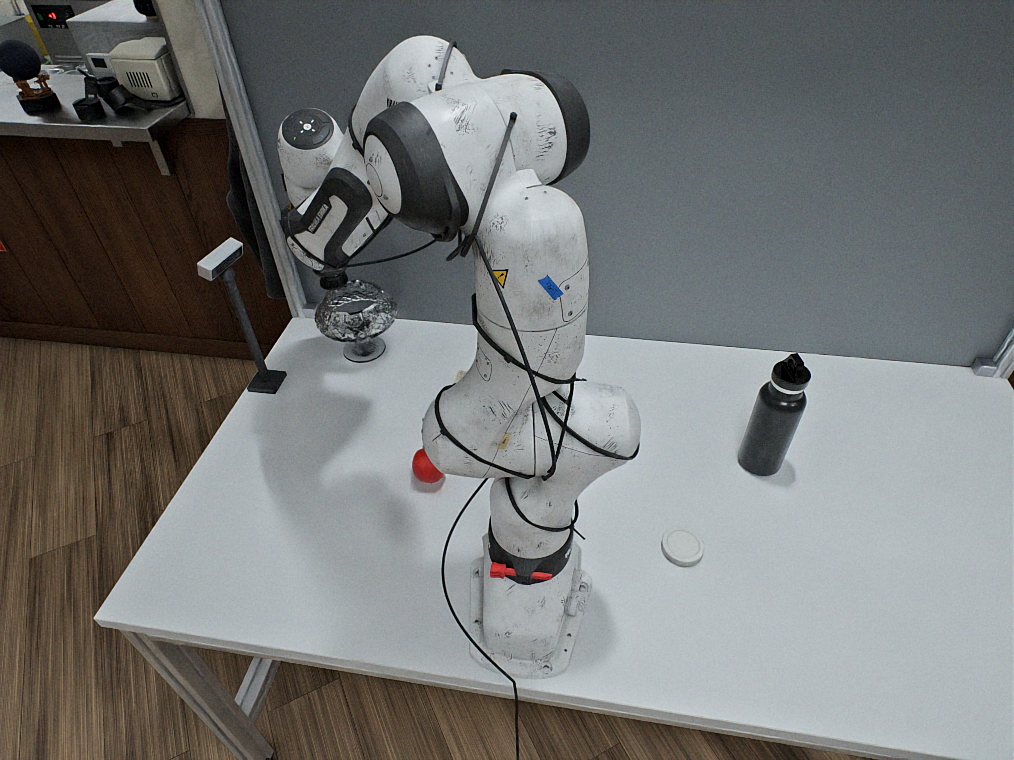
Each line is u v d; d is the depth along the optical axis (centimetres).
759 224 118.2
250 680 140.3
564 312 58.9
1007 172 105.1
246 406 128.1
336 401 128.5
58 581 183.9
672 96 105.8
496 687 88.4
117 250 226.5
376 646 91.8
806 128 105.7
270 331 241.2
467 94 55.0
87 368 252.0
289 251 138.9
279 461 117.4
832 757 146.3
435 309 144.4
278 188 129.9
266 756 146.6
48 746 152.1
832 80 100.3
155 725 154.9
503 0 100.4
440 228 56.8
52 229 224.9
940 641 90.3
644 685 86.9
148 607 97.0
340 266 89.1
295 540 105.0
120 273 233.7
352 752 149.5
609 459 73.0
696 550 100.3
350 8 104.8
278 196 131.2
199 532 106.6
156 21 194.4
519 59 105.8
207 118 186.7
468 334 143.1
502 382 64.8
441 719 154.3
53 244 229.6
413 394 129.4
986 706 83.9
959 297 121.4
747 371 131.9
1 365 254.6
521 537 82.6
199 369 249.9
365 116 66.3
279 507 109.9
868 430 119.4
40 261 236.1
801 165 109.8
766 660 88.9
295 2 105.6
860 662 88.4
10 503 204.7
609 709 87.1
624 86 105.9
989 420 120.4
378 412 126.0
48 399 239.6
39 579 184.6
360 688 160.0
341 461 117.1
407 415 125.2
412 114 52.9
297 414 126.1
